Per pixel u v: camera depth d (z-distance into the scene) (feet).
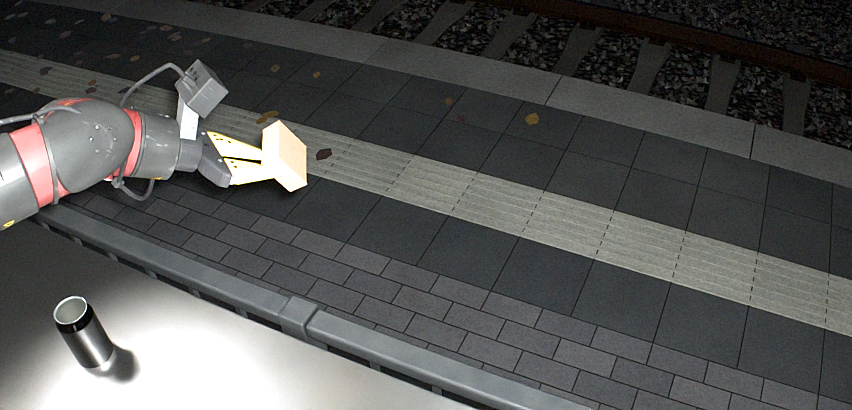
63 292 3.978
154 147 2.726
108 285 4.015
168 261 4.060
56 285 4.020
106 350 3.555
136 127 2.681
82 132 2.167
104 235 4.238
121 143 2.292
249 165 3.031
